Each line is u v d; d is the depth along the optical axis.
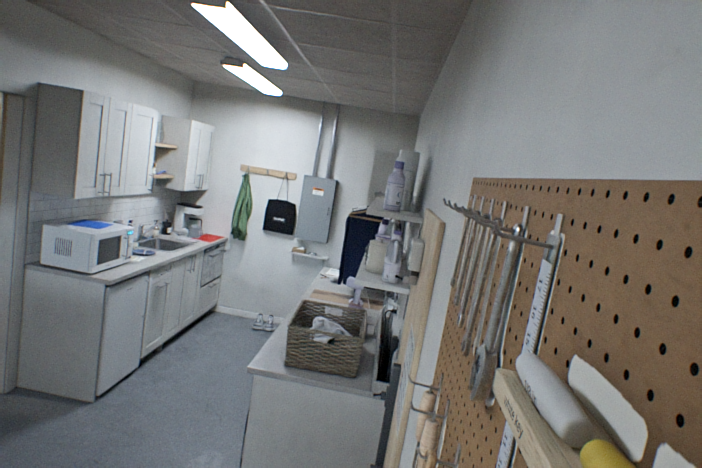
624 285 0.286
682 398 0.218
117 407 3.304
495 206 0.669
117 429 3.061
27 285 3.248
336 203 5.300
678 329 0.229
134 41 3.593
